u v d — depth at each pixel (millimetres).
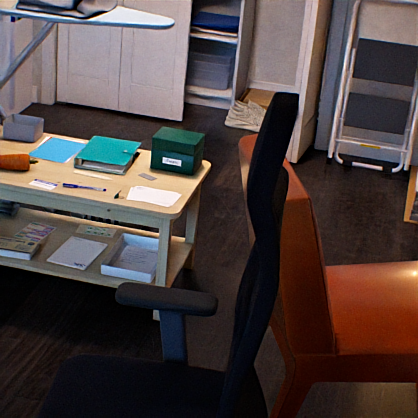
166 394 2127
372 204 4449
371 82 4830
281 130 1621
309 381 2462
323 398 3042
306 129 4849
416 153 4911
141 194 3262
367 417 2971
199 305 2188
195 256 3839
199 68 5789
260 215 1644
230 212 4241
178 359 2272
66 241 3595
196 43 5730
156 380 2165
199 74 5762
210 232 4045
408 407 3036
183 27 4992
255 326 1617
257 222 1641
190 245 3664
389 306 2579
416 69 4748
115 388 2139
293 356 2424
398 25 4683
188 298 2211
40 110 5224
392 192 4597
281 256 2290
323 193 4517
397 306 2581
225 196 4393
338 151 4831
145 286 2242
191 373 2200
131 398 2109
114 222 4019
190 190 3333
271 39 5607
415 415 3001
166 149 3435
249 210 1648
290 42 5587
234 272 3745
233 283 3665
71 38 5179
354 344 2451
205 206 4277
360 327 2497
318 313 2372
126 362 2215
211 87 5553
